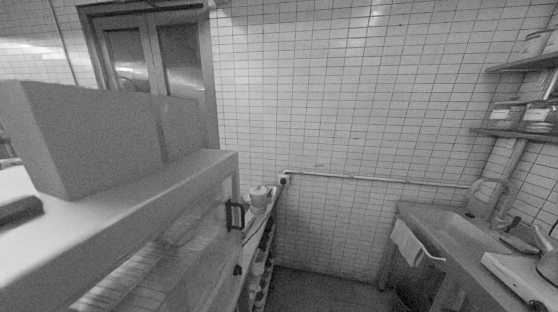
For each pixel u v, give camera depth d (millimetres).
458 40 858
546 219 735
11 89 179
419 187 1112
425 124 997
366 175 1155
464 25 837
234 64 1101
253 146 1251
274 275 1468
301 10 945
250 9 991
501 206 904
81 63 1316
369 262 1363
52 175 207
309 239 1408
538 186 769
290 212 1363
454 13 831
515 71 826
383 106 1011
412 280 1337
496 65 859
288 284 1395
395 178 1124
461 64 884
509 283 575
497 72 867
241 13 1006
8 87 180
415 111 987
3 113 198
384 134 1056
